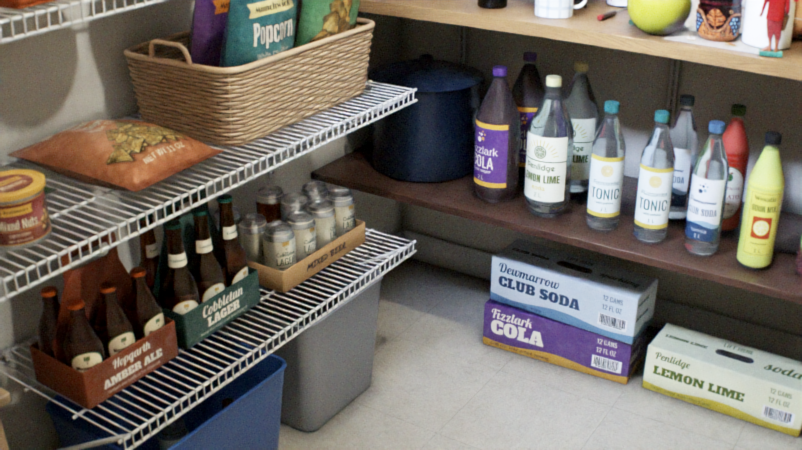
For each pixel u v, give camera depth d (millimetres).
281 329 1981
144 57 1674
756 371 2082
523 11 1969
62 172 1523
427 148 2311
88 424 1821
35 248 1718
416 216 2849
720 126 1865
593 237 2063
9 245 1271
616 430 2094
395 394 2236
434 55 2616
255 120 1670
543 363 2358
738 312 2370
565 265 2310
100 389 1539
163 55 1812
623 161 2022
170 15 1884
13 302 1698
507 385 2269
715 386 2124
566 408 2178
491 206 2219
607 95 2372
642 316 2209
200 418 2079
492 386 2266
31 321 1744
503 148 2163
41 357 1560
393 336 2482
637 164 2391
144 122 1604
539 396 2225
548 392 2239
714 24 1719
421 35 2617
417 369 2336
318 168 2446
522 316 2349
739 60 1662
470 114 2330
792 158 2156
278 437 1931
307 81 1767
